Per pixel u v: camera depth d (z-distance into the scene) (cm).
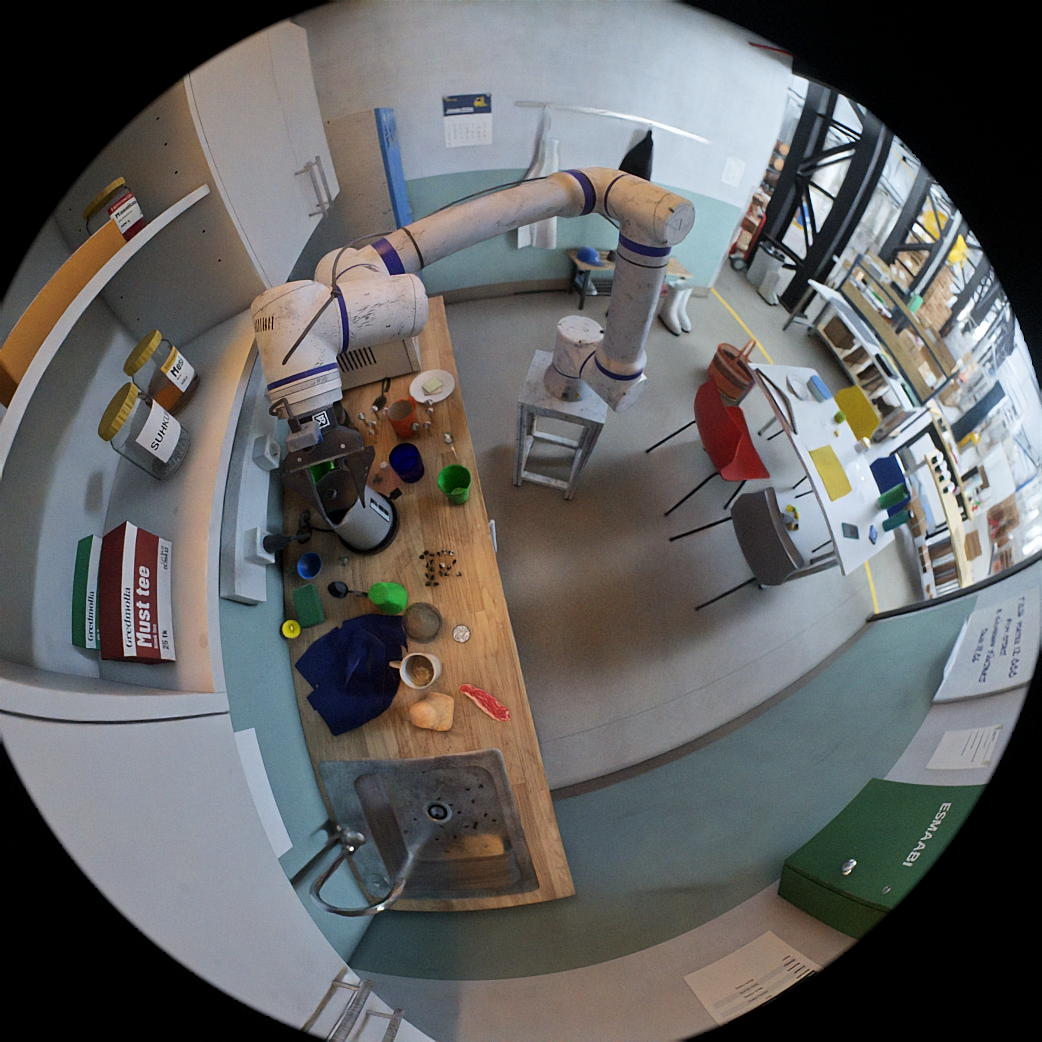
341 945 26.8
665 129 101.4
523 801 65.4
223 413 30.0
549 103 91.5
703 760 116.6
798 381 136.9
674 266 217.3
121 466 28.4
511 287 248.0
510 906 51.7
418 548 87.4
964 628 41.8
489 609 82.3
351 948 28.1
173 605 22.4
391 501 89.3
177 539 24.8
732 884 35.9
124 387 18.3
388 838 65.6
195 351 35.4
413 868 64.1
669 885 47.1
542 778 67.7
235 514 61.8
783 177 157.3
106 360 22.4
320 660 76.6
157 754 10.7
